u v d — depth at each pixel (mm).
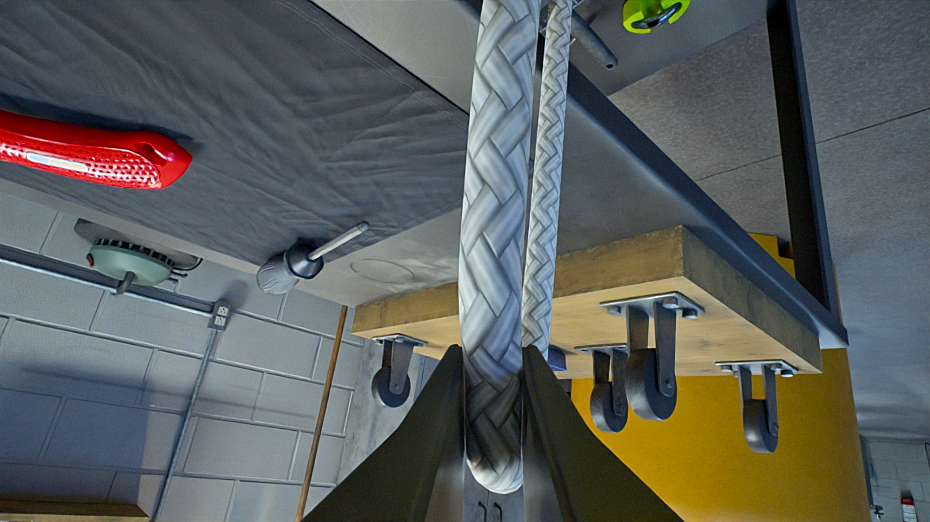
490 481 87
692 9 704
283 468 1974
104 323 1666
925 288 1850
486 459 83
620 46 782
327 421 2131
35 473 1488
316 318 2180
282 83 241
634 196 296
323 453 2095
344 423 2186
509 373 79
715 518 1372
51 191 409
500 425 82
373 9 194
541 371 79
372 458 59
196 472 1770
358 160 297
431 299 506
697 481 1416
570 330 463
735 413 1446
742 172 1338
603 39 774
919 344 2445
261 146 297
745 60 992
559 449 60
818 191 564
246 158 313
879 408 4040
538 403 71
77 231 1468
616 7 718
